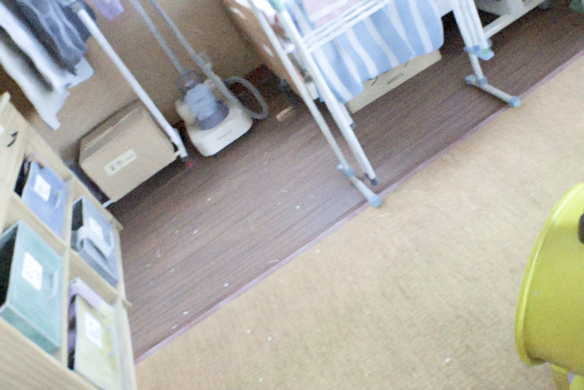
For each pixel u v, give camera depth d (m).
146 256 2.069
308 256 1.632
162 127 2.555
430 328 1.246
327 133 1.673
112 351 1.524
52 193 1.884
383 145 1.856
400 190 1.649
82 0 2.199
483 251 1.332
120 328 1.687
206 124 2.312
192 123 2.467
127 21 2.399
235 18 2.261
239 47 2.659
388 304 1.358
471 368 1.119
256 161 2.187
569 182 1.347
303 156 2.047
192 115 2.436
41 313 1.288
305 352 1.371
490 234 1.359
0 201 1.408
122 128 2.257
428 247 1.431
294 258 1.654
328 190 1.820
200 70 2.645
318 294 1.499
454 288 1.295
